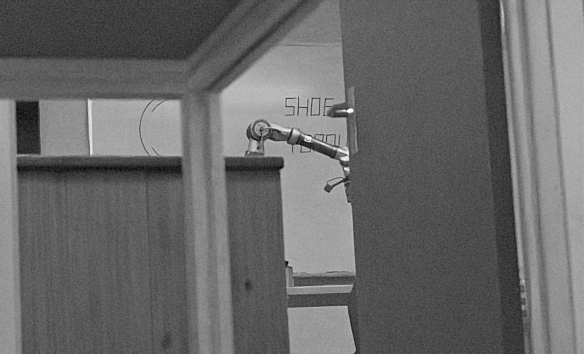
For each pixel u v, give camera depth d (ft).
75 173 8.468
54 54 5.800
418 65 9.221
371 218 10.284
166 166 8.594
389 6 9.786
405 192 9.525
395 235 9.751
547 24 7.722
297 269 23.613
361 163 10.501
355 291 13.886
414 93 9.309
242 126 23.710
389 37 9.799
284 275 8.818
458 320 8.595
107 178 8.530
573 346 7.478
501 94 8.148
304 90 24.128
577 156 7.632
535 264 7.781
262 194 8.849
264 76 23.956
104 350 8.367
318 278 23.745
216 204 5.953
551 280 7.693
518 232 24.893
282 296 8.793
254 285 8.742
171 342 8.511
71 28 5.403
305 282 23.668
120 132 23.089
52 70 5.850
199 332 5.852
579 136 7.653
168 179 8.658
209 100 6.014
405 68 9.478
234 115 23.698
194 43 5.740
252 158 8.784
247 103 23.796
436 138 8.914
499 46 8.190
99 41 5.625
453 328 8.681
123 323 8.430
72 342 8.311
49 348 8.260
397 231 9.707
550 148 7.692
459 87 8.506
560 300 7.600
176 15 5.296
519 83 7.945
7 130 6.763
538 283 7.757
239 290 8.704
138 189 8.585
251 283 8.737
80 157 8.419
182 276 8.596
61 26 5.366
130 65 5.942
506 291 7.976
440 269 8.887
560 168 7.613
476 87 8.239
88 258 8.418
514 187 25.001
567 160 7.610
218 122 6.009
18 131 22.399
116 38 5.592
